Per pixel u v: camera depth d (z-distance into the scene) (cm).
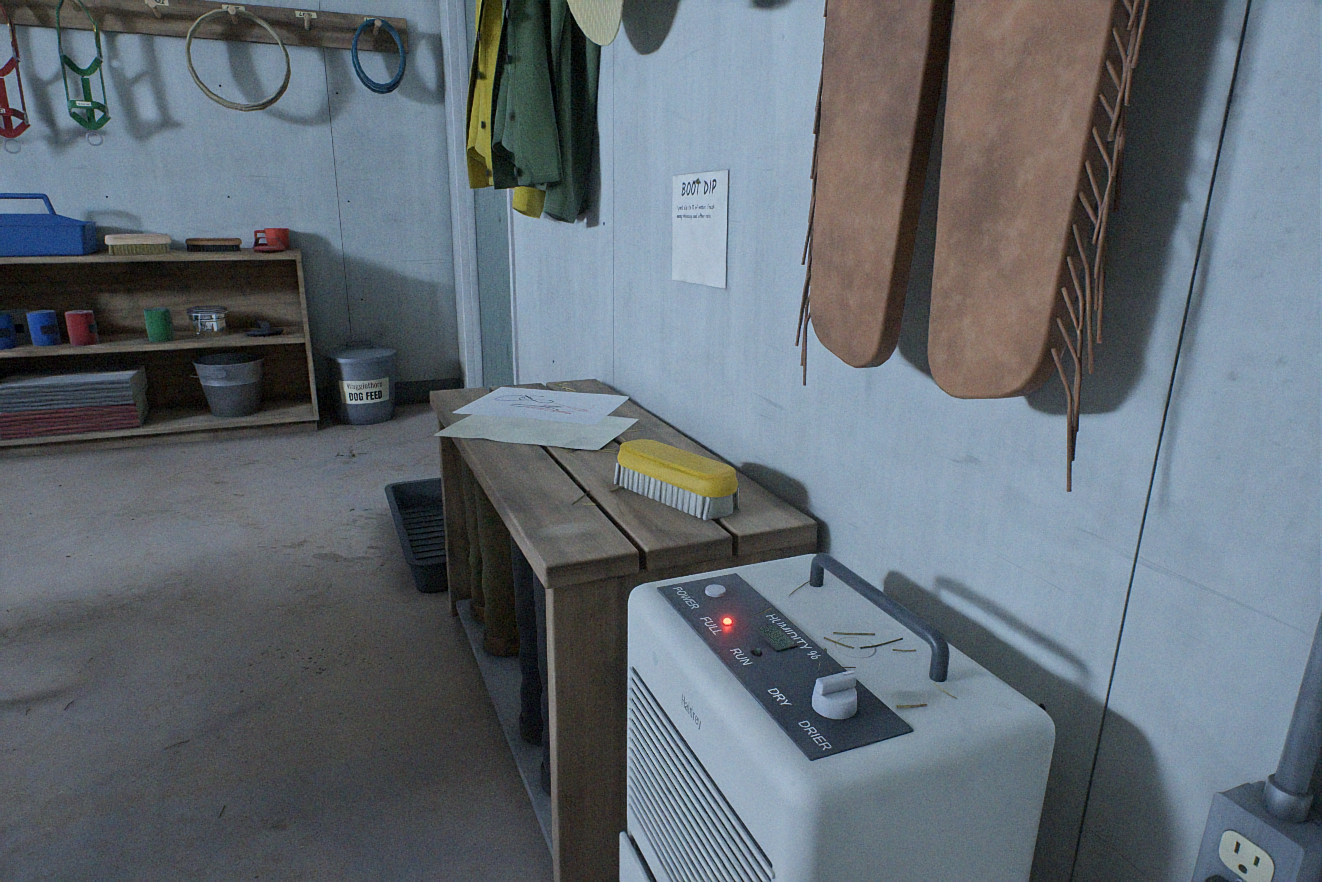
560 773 101.3
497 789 129.2
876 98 74.2
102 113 286.1
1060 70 57.4
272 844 117.8
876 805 57.3
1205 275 58.4
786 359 111.1
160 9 282.5
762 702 64.0
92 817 122.2
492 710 148.7
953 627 86.2
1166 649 64.1
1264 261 54.7
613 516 106.1
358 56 311.4
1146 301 62.7
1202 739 62.2
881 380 93.0
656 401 155.2
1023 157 60.9
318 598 187.7
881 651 71.8
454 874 113.1
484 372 338.8
